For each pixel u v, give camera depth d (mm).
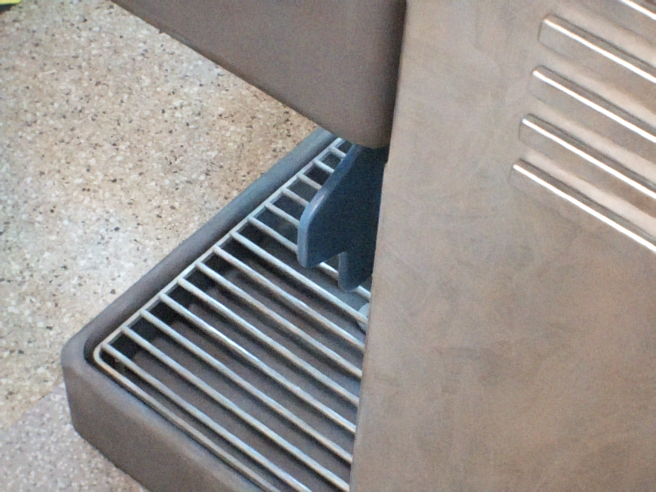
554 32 474
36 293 2284
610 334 562
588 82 487
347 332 1059
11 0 2732
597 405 596
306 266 763
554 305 574
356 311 1008
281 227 1119
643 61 465
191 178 2458
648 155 481
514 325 600
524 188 533
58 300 2278
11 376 2180
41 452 1052
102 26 2697
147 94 2584
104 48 2658
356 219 782
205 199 2429
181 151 2498
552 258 557
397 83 559
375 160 760
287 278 1089
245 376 1030
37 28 2686
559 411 617
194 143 2511
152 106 2565
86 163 2470
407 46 537
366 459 759
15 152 2479
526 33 492
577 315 569
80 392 967
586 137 504
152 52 2656
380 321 666
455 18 510
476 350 630
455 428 681
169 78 2613
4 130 2511
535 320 589
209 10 603
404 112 561
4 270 2311
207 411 1009
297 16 568
